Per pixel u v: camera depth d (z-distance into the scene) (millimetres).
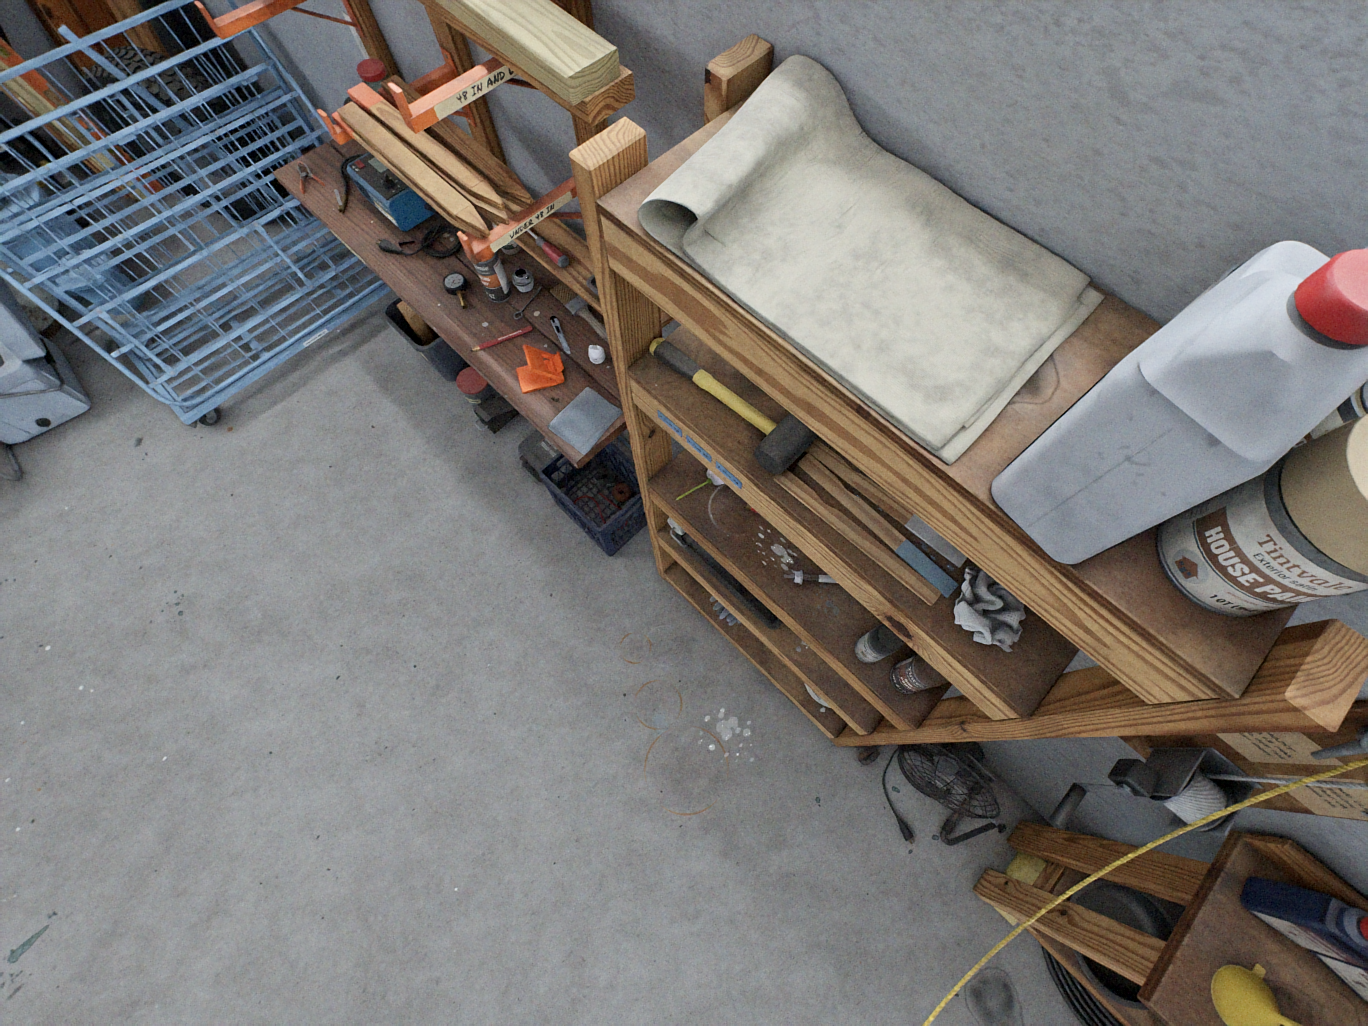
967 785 1882
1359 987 1063
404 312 2293
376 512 2376
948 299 646
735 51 751
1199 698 541
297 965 1826
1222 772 1082
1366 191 480
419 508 2384
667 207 694
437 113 897
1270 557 453
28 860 1926
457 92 899
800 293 641
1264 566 461
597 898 1895
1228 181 532
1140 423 395
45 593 2242
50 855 1931
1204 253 580
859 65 697
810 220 686
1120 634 559
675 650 2189
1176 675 542
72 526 2340
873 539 910
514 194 1141
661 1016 1785
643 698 2125
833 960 1841
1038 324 632
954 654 854
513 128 1393
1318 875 1085
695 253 668
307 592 2253
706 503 1431
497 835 1958
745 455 965
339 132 1234
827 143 708
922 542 913
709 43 829
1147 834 1526
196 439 2488
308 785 2008
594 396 1518
